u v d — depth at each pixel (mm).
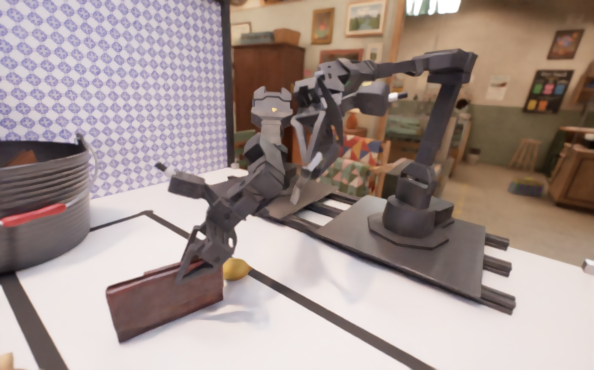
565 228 2885
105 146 898
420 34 5895
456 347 437
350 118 3865
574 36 4612
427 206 683
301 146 379
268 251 670
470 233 745
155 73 968
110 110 884
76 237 629
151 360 388
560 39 4715
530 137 5307
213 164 1286
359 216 810
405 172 714
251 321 464
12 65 684
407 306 518
